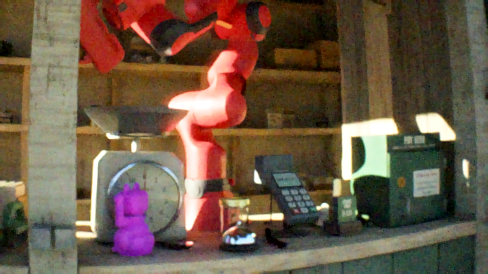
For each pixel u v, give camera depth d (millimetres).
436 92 1395
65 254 846
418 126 1466
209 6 1361
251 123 3113
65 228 807
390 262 1055
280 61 2920
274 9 3297
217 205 1310
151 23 1211
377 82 1694
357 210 1313
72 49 915
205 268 917
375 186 1244
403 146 1234
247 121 3107
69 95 899
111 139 2804
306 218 1120
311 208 1135
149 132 1157
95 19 1127
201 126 1383
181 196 1115
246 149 3074
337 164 3153
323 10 3348
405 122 1531
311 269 993
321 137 3243
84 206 2731
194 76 2859
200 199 1316
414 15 1509
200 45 3100
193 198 1325
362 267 1031
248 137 3091
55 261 839
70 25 921
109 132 1177
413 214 1196
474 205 1158
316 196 3162
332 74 2941
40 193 853
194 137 1375
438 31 1397
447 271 1100
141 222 997
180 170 1146
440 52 1386
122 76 2849
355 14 1846
